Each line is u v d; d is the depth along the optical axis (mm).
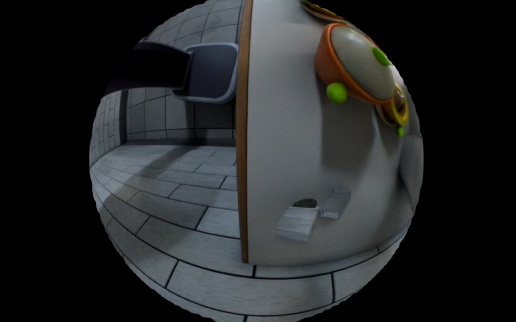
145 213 335
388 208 171
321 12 74
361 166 154
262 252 217
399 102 90
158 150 915
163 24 657
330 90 81
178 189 485
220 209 406
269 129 152
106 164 613
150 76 446
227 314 109
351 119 138
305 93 136
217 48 674
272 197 178
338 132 145
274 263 228
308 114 143
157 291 94
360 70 58
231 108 1038
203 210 394
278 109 145
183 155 825
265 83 137
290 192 174
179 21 709
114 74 166
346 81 72
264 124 151
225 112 1052
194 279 184
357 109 133
